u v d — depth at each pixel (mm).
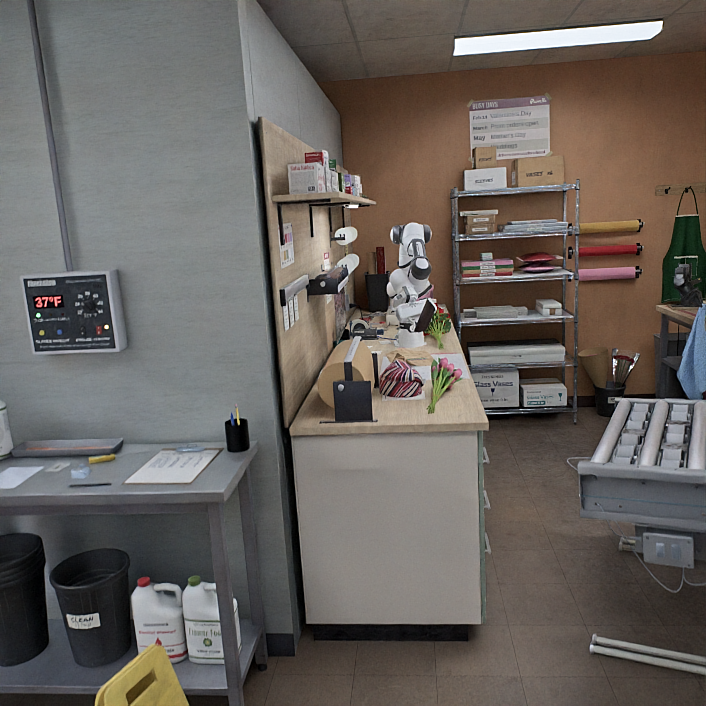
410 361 3383
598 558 3146
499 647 2555
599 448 2513
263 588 2532
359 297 5433
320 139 3924
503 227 4878
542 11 3586
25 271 2347
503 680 2376
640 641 2540
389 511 2493
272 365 2384
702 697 2239
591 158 5046
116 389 2412
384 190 5233
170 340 2353
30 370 2426
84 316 2284
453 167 5150
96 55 2167
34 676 2247
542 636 2605
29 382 2437
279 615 2551
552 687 2327
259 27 2384
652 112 4939
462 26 3786
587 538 3338
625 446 2514
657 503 2254
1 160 2270
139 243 2288
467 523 2476
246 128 2174
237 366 2352
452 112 5065
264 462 2421
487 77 4990
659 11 3725
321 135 3977
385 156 5178
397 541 2517
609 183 5072
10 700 2428
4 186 2288
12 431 2486
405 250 3364
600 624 2656
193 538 2513
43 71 2163
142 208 2261
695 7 3689
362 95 5097
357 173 5224
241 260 2269
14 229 2318
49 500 2009
